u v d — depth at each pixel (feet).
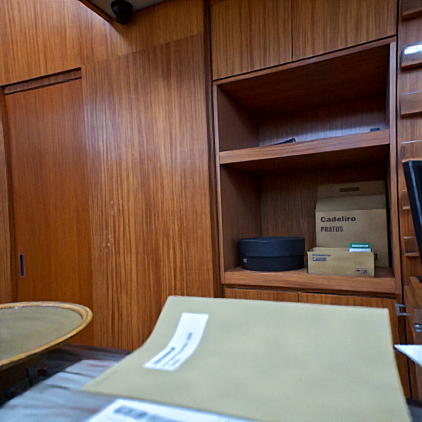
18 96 7.861
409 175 3.456
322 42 5.234
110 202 6.746
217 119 5.955
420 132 4.761
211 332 1.800
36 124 7.676
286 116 7.779
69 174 7.340
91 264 7.154
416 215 3.405
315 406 1.210
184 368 1.528
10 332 2.757
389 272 5.419
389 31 4.891
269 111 7.584
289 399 1.254
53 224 7.559
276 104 7.135
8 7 7.697
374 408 1.200
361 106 7.164
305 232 7.661
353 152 5.464
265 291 5.674
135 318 6.559
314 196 7.566
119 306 6.709
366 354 1.520
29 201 7.832
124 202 6.608
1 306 3.112
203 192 5.915
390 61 4.892
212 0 5.945
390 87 4.893
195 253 6.006
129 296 6.607
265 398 1.264
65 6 7.076
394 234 4.902
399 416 1.159
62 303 3.038
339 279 5.211
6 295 8.016
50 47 7.280
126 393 1.345
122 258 6.657
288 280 5.521
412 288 4.355
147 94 6.333
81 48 6.956
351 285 5.147
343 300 5.191
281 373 1.449
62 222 7.453
